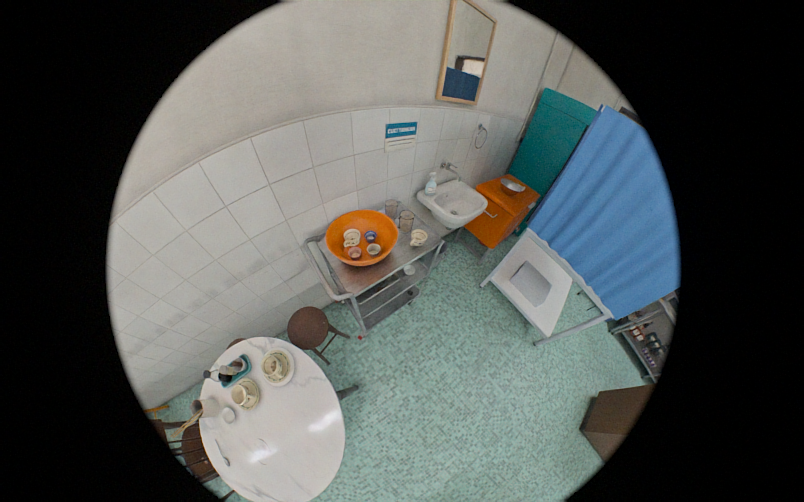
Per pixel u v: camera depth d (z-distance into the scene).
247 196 0.542
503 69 0.684
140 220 0.267
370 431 1.009
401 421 1.063
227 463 0.325
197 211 0.426
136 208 0.239
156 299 0.433
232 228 0.576
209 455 0.318
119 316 0.287
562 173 0.676
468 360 1.340
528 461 0.795
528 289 1.379
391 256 0.878
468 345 1.414
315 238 0.877
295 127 0.483
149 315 0.425
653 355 0.931
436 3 0.285
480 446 0.930
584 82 0.807
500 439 0.946
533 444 0.876
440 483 0.775
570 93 1.013
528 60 0.671
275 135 0.459
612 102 0.698
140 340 0.412
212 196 0.440
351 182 0.827
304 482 0.361
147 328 0.433
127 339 0.342
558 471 0.672
